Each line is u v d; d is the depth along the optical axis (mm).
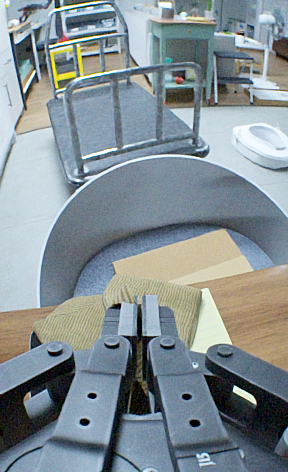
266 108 2289
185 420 55
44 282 500
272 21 2072
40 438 51
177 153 1244
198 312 267
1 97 1577
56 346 85
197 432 51
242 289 295
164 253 517
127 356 86
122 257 625
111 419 54
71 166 1198
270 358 245
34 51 2681
